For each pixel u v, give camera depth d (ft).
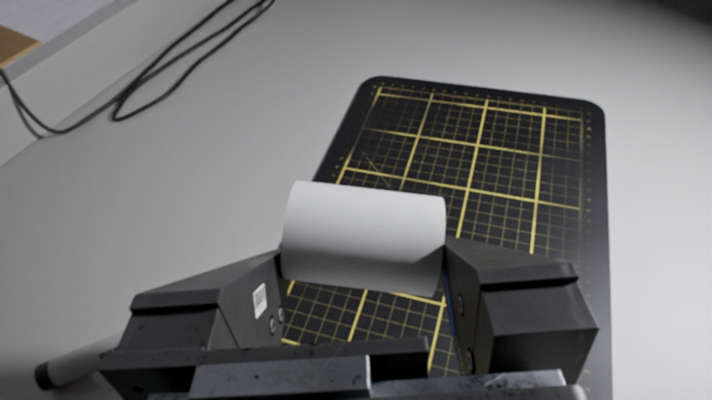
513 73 1.446
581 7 1.665
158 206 1.218
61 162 1.372
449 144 1.256
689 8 1.602
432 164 1.214
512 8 1.701
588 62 1.449
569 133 1.242
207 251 1.108
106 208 1.231
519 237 1.043
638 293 0.936
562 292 0.375
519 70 1.454
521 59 1.490
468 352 0.462
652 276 0.958
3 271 1.125
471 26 1.645
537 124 1.276
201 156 1.330
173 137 1.397
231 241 1.121
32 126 1.425
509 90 1.382
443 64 1.511
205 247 1.116
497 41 1.569
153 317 0.401
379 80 1.473
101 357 0.903
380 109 1.379
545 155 1.198
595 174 1.141
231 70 1.604
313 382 0.326
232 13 1.876
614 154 1.188
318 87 1.492
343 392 0.321
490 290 0.385
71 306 1.042
